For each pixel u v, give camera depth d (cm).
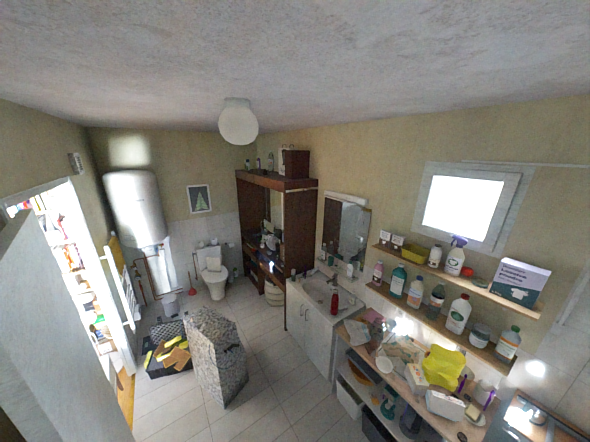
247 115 96.4
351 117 150.9
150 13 35.9
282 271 246.4
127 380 215.3
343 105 109.8
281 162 258.2
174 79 70.3
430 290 150.4
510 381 121.3
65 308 88.0
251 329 277.2
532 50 48.0
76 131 198.6
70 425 55.4
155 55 52.2
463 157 120.6
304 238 244.6
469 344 122.9
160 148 274.2
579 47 46.4
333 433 176.4
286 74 64.7
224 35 42.7
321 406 194.8
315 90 82.1
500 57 51.7
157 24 39.0
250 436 174.1
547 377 108.2
